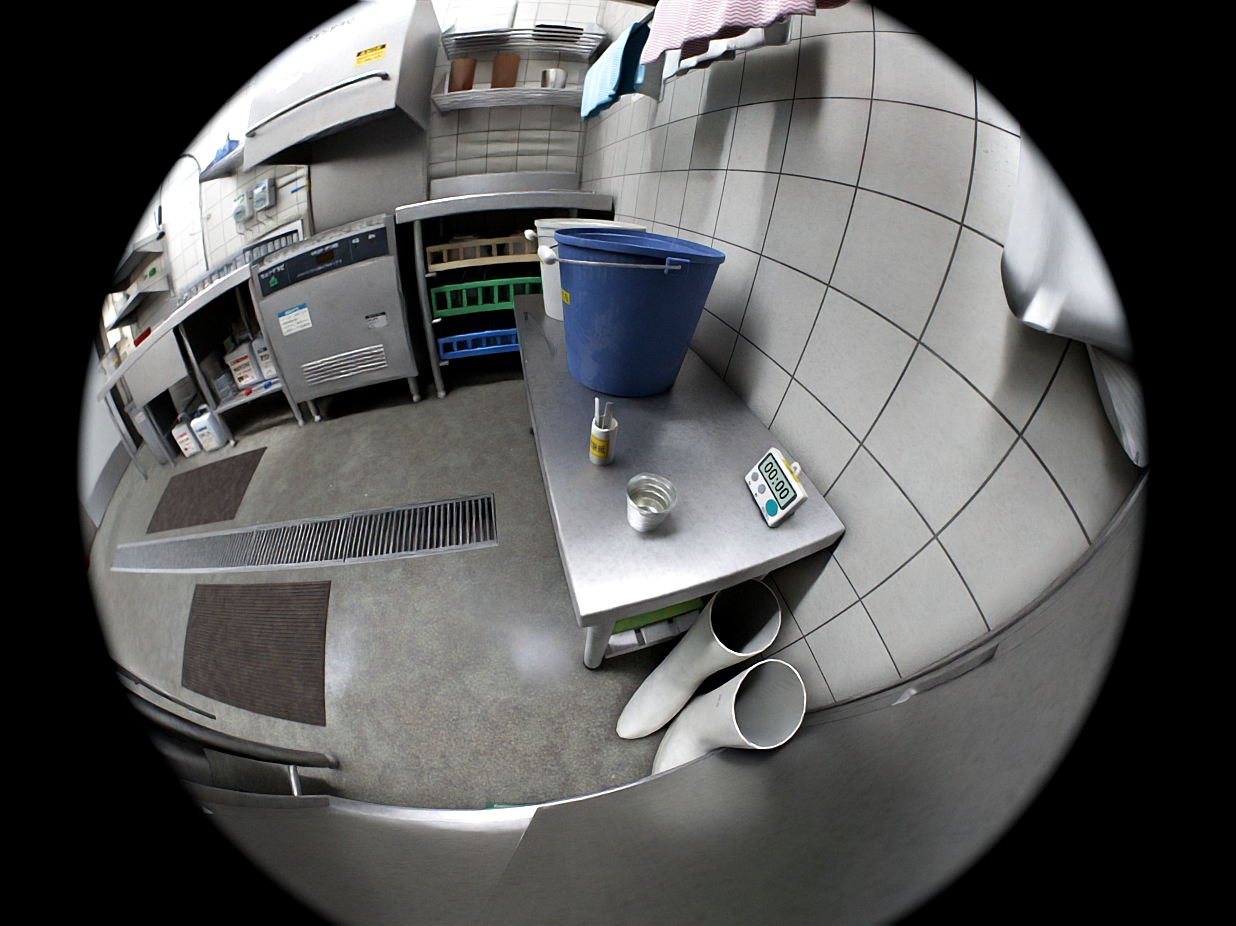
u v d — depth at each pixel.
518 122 0.915
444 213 0.760
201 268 0.525
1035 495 0.121
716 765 0.340
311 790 0.269
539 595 0.777
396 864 0.099
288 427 1.082
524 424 1.227
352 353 0.964
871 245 0.245
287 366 0.855
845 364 0.340
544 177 1.167
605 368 0.479
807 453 0.434
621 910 0.060
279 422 1.099
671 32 0.125
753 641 0.472
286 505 0.808
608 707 0.603
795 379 0.431
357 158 0.705
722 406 0.533
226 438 0.943
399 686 0.549
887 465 0.304
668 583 0.304
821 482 0.414
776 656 0.524
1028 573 0.121
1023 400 0.126
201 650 0.334
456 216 1.199
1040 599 0.091
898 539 0.293
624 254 0.339
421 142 0.796
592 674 0.654
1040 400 0.106
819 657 0.417
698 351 0.668
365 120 0.548
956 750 0.063
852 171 0.214
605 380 0.496
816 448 0.415
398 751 0.439
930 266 0.185
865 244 0.252
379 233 0.711
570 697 0.611
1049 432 0.101
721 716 0.357
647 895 0.073
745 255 0.459
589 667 0.654
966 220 0.117
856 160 0.199
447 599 0.729
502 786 0.442
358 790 0.331
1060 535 0.088
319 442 1.041
